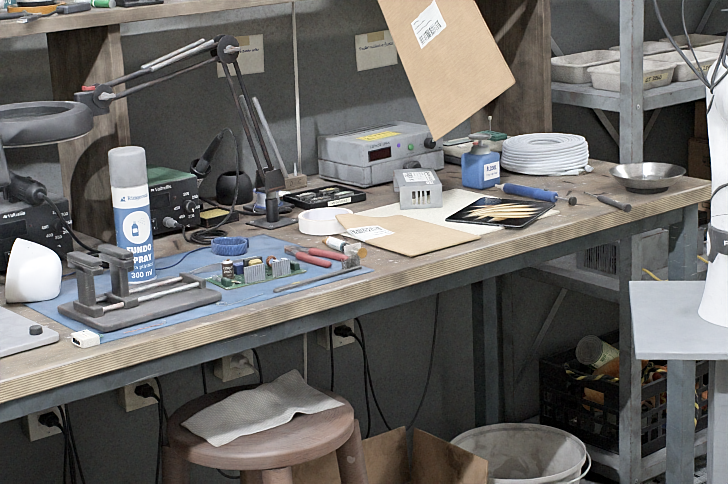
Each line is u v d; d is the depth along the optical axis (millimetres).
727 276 2060
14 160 2508
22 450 2624
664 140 3611
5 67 2465
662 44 3362
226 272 2152
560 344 3505
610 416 3308
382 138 2729
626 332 3036
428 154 2788
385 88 3007
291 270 2184
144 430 2784
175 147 2710
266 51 2800
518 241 2325
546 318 3456
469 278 2321
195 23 2687
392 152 2731
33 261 2074
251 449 2118
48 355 1873
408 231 2367
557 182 2688
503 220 2400
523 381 3446
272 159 2857
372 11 2947
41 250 2093
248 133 2412
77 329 1966
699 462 3361
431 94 2493
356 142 2703
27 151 2520
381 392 3160
